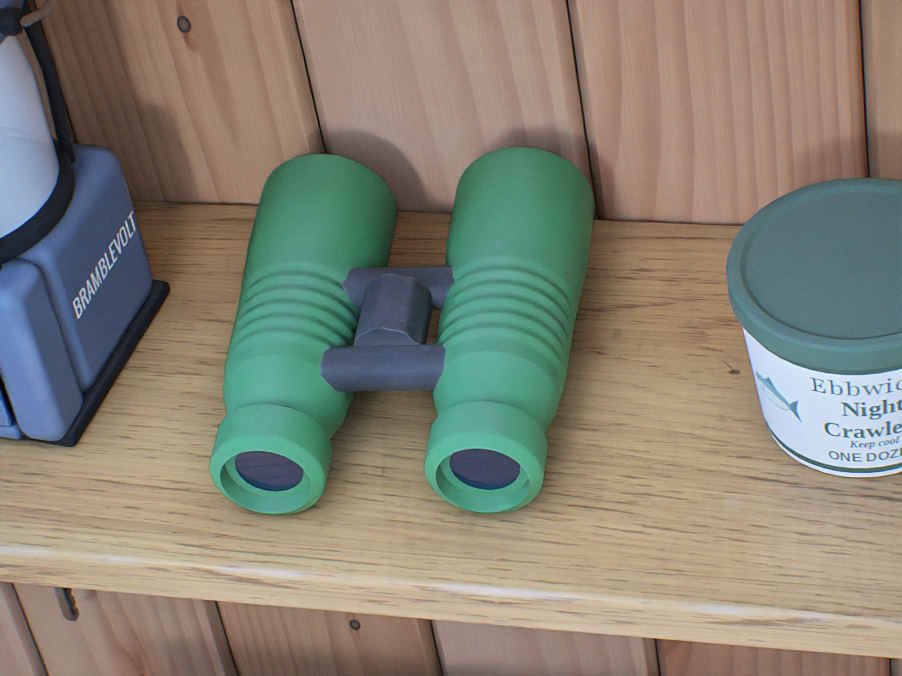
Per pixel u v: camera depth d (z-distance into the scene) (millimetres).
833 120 960
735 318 962
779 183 986
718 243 995
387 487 923
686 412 928
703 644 1182
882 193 896
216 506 929
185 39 1009
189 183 1062
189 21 1002
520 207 945
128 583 923
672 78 964
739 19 938
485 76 985
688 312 968
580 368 954
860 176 977
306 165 980
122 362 990
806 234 886
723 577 867
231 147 1042
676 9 942
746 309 860
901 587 851
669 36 951
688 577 869
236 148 1042
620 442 922
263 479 912
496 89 989
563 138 997
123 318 990
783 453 906
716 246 994
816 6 926
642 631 873
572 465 917
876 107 951
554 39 965
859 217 888
